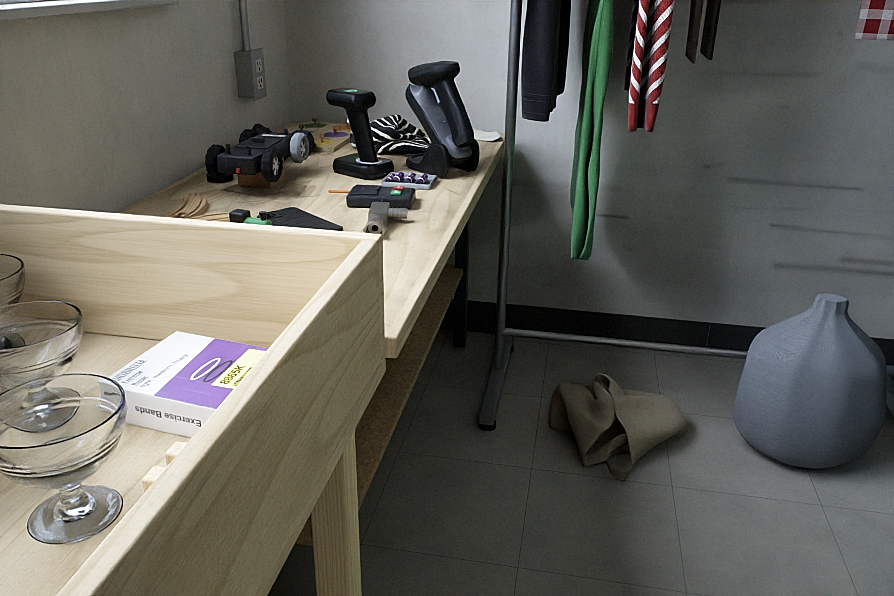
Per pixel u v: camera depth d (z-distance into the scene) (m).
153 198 1.401
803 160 1.919
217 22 1.656
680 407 1.916
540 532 1.489
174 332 0.876
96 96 1.272
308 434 0.616
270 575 0.560
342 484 0.848
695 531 1.499
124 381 0.724
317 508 0.870
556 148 2.022
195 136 1.607
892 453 1.749
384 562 1.409
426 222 1.299
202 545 0.445
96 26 1.256
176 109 1.523
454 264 2.215
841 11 1.769
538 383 2.013
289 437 0.573
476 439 1.774
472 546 1.451
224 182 1.504
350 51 2.019
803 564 1.421
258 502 0.524
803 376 1.575
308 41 2.029
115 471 0.662
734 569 1.406
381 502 1.563
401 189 1.388
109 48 1.294
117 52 1.317
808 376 1.572
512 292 2.216
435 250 1.175
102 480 0.650
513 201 2.104
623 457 1.719
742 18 1.814
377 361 0.821
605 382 1.855
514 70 1.660
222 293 0.842
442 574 1.383
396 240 1.214
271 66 1.956
